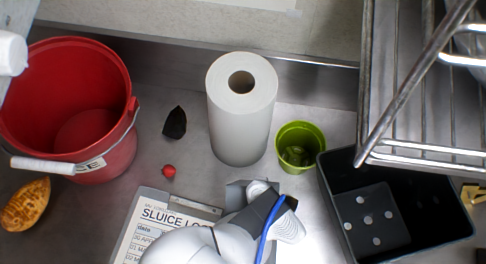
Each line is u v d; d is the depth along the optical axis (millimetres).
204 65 930
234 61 788
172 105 1012
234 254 523
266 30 830
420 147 451
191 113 1006
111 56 823
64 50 840
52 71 871
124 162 916
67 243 898
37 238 901
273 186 658
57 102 934
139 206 923
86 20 877
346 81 914
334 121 1007
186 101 1016
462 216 775
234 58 790
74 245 897
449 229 815
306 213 930
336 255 902
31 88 861
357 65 873
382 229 918
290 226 597
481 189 870
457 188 958
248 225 572
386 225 921
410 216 905
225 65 784
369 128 537
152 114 1003
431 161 482
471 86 561
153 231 905
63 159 773
